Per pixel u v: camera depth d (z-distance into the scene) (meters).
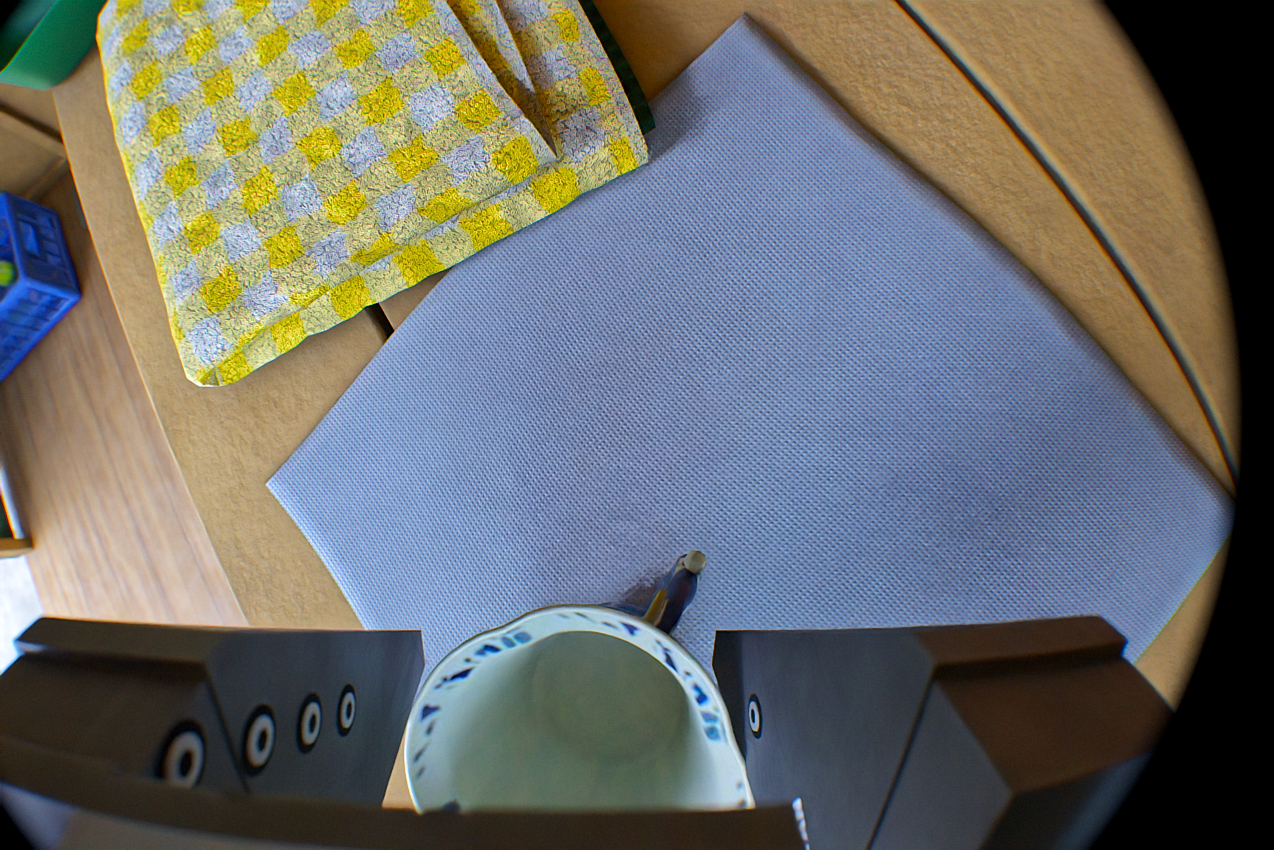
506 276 0.202
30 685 0.052
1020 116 0.174
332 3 0.201
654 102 0.197
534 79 0.190
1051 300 0.165
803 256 0.182
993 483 0.165
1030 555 0.161
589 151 0.185
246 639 0.064
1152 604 0.150
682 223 0.191
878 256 0.177
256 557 0.215
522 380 0.198
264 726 0.066
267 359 0.210
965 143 0.177
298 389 0.218
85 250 1.371
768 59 0.190
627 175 0.196
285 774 0.071
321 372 0.216
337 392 0.214
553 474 0.193
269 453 0.218
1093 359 0.161
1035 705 0.050
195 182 0.205
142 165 0.212
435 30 0.190
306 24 0.203
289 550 0.213
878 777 0.064
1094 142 0.167
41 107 1.253
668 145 0.194
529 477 0.195
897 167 0.178
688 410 0.186
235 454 0.221
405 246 0.196
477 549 0.196
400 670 0.125
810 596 0.174
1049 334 0.164
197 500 0.223
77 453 1.314
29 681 0.053
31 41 0.228
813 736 0.083
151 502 1.251
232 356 0.208
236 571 0.217
